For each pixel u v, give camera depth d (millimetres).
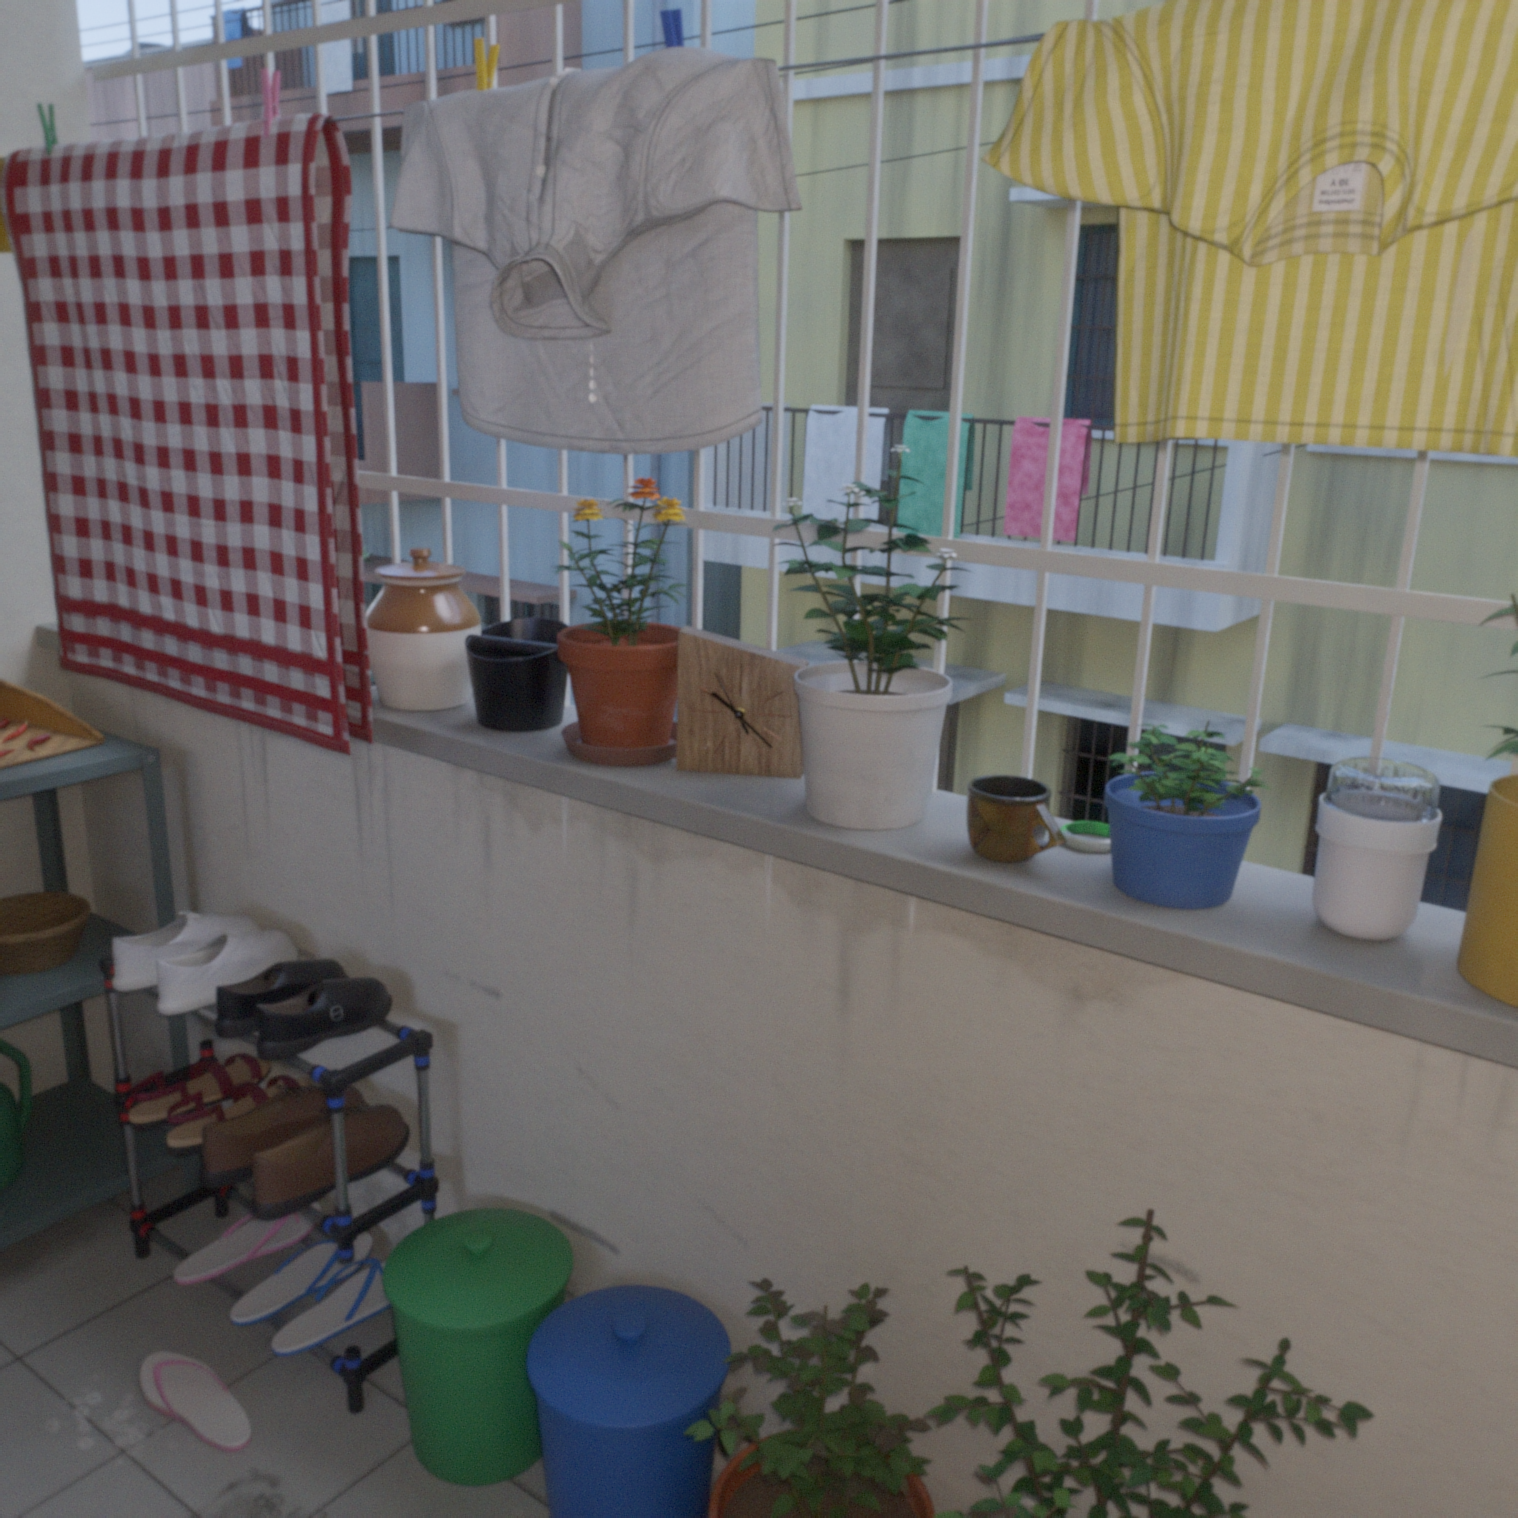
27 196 1925
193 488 1833
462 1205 2182
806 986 1659
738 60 1207
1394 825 1242
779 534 1745
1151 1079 1408
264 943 2152
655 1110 1866
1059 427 1503
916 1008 1568
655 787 1688
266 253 1647
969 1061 1539
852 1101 1654
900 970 1570
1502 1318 1247
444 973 2084
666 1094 1846
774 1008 1698
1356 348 974
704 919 1737
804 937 1645
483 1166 2127
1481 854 1199
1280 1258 1364
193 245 1719
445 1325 1796
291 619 1759
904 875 1478
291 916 2303
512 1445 1896
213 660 1893
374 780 2088
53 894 2443
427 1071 2013
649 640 1875
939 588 1454
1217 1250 1404
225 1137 2020
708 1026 1772
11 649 2496
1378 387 973
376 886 2142
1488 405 926
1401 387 966
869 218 1583
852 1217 1693
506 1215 2011
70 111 2404
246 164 1631
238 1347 2153
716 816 1622
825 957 1632
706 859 1714
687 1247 1885
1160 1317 1275
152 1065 2714
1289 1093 1323
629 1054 1874
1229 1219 1389
